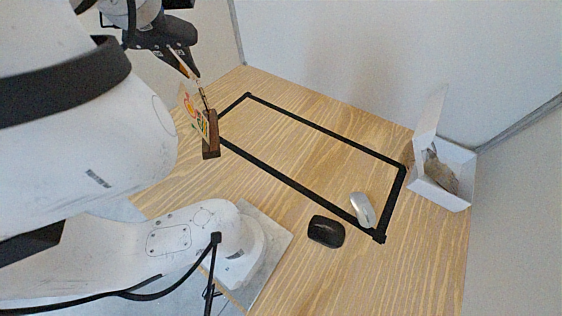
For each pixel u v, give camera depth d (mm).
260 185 582
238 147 670
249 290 415
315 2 600
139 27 232
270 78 924
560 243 303
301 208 539
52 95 57
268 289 427
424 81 581
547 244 320
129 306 996
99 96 69
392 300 415
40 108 57
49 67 55
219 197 559
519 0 375
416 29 504
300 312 403
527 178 421
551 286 285
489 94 511
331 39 655
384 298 417
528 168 431
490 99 517
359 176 601
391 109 711
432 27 483
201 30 736
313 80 826
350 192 568
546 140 424
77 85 62
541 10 367
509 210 422
